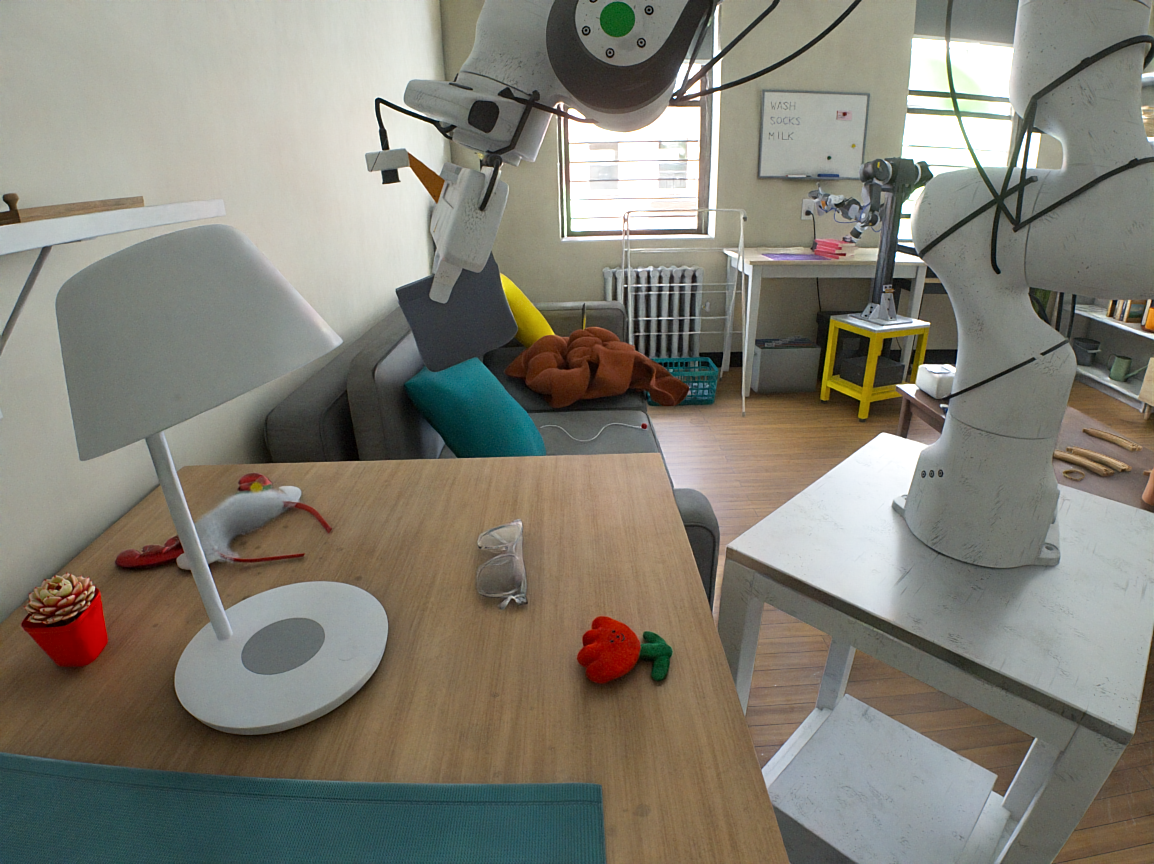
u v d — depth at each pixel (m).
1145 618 0.496
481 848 0.363
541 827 0.375
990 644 0.488
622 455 0.899
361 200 1.824
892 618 0.529
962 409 0.581
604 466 0.868
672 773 0.415
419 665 0.520
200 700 0.459
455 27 3.013
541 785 0.403
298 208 1.380
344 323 1.682
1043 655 0.470
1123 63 0.409
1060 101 0.438
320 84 1.488
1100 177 0.428
